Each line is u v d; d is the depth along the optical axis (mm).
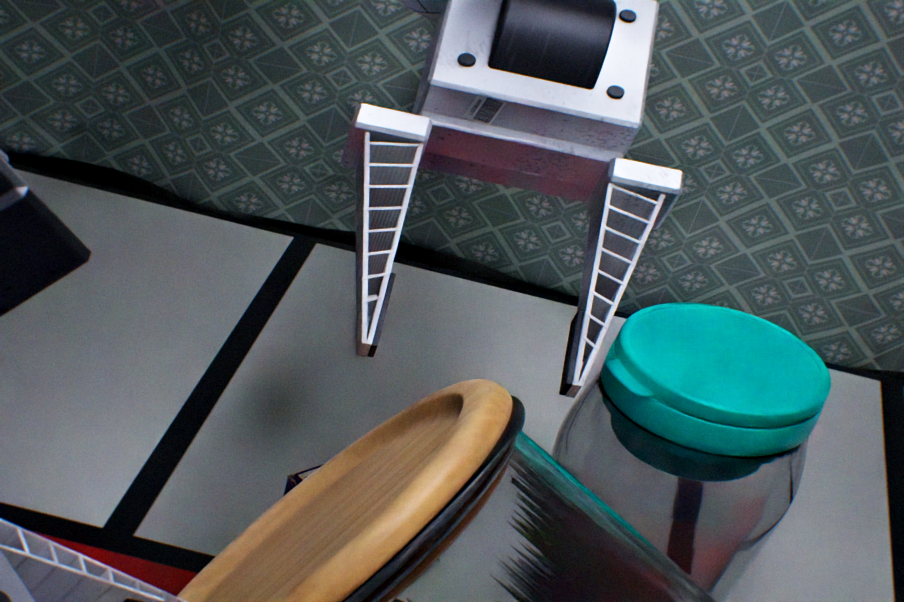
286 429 859
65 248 272
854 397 1004
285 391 889
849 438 961
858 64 933
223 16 974
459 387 464
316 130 1013
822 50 929
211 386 879
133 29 1008
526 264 1043
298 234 1045
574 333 518
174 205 1046
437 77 539
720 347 674
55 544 405
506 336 985
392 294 1002
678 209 996
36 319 902
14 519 756
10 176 264
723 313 703
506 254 1047
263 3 962
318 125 1011
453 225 1048
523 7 540
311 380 903
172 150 1043
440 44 549
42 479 784
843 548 864
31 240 267
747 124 959
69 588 400
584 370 509
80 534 756
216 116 1013
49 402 839
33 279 273
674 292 1035
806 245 1005
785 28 920
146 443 825
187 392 870
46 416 828
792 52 929
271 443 845
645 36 569
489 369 949
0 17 1004
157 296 947
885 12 912
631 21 571
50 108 1045
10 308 274
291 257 1017
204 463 820
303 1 961
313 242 1039
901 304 1006
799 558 849
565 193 585
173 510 784
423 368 936
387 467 463
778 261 1018
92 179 1184
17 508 763
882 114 943
